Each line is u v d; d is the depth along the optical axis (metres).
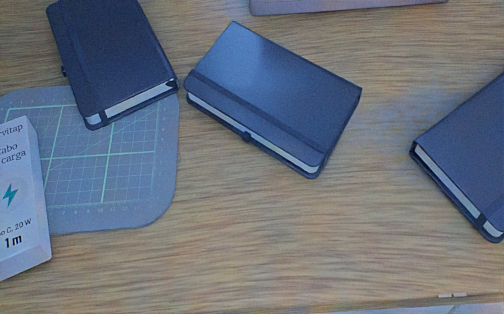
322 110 0.377
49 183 0.365
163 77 0.396
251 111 0.378
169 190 0.359
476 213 0.336
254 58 0.409
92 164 0.374
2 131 0.364
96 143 0.384
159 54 0.411
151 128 0.391
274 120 0.372
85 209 0.353
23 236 0.318
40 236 0.320
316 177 0.363
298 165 0.365
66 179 0.367
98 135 0.388
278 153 0.372
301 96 0.385
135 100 0.394
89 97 0.385
